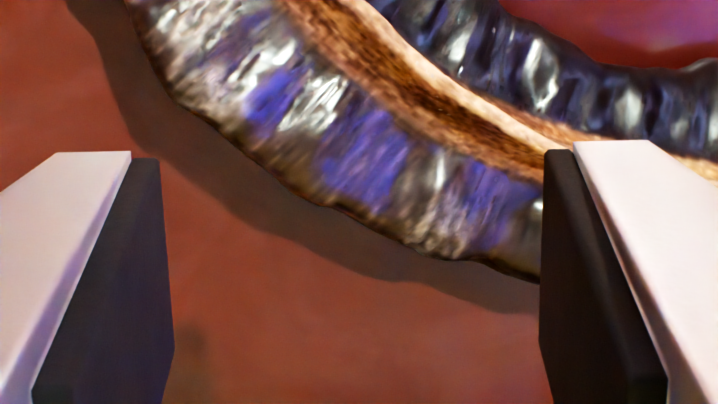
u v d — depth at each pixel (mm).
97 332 72
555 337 91
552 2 230
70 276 75
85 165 92
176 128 229
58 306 72
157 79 225
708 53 237
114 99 225
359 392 252
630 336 69
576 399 82
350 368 250
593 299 75
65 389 66
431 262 244
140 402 85
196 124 229
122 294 80
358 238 241
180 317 242
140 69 224
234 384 248
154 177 93
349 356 249
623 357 67
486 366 254
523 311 251
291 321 245
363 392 252
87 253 80
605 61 235
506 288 249
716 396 58
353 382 251
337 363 249
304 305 244
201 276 239
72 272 76
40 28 219
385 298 246
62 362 68
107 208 86
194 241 237
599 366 73
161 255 95
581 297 79
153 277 91
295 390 250
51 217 82
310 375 250
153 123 228
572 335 83
